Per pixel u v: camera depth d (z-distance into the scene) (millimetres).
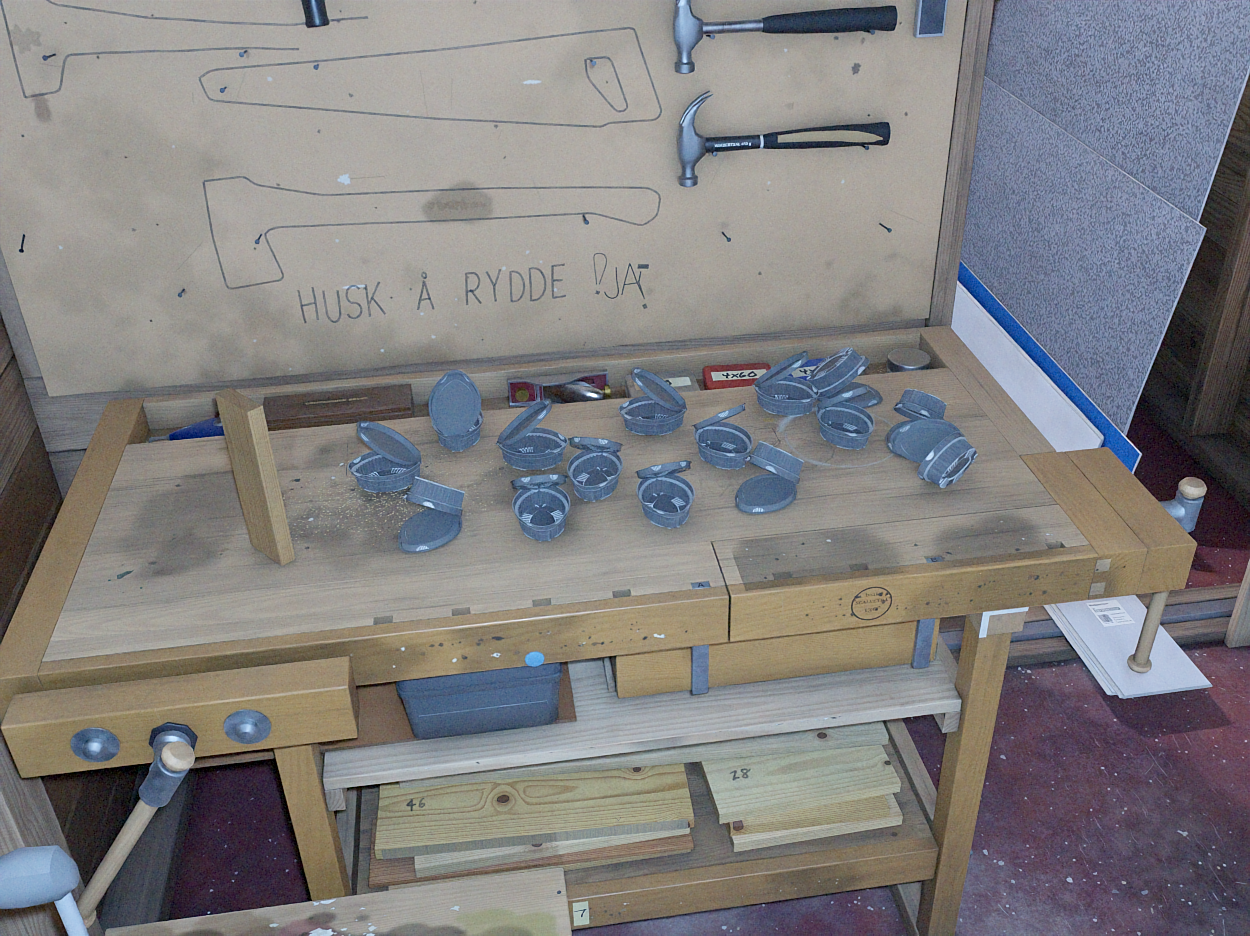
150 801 1257
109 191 1729
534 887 1558
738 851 1777
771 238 1916
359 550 1519
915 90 1821
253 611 1422
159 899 2001
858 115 1829
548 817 1759
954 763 1673
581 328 1952
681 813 1759
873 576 1447
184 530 1566
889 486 1609
